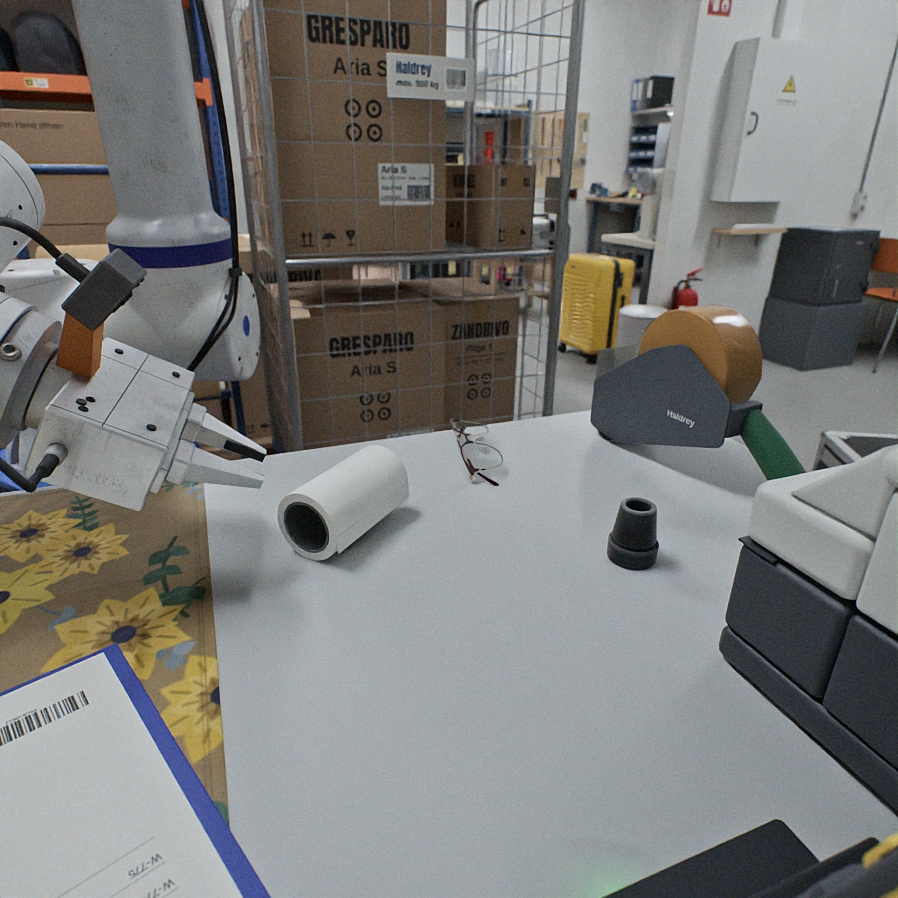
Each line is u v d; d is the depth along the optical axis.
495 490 0.597
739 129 3.426
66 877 0.262
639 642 0.405
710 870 0.257
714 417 0.571
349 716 0.348
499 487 0.603
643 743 0.333
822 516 0.310
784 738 0.337
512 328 1.986
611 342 3.996
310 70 1.446
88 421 0.375
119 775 0.307
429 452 0.676
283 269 1.532
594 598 0.446
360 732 0.338
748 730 0.341
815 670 0.323
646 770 0.318
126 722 0.336
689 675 0.378
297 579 0.464
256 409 2.483
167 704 0.353
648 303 3.912
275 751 0.326
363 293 2.022
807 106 3.498
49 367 0.406
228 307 0.818
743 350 0.567
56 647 0.395
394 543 0.510
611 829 0.289
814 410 3.306
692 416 0.593
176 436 0.444
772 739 0.336
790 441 2.917
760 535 0.345
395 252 1.626
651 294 3.874
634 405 0.657
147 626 0.414
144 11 0.688
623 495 0.590
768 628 0.349
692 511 0.563
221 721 0.343
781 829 0.273
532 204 1.752
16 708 0.344
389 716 0.348
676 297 3.749
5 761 0.313
